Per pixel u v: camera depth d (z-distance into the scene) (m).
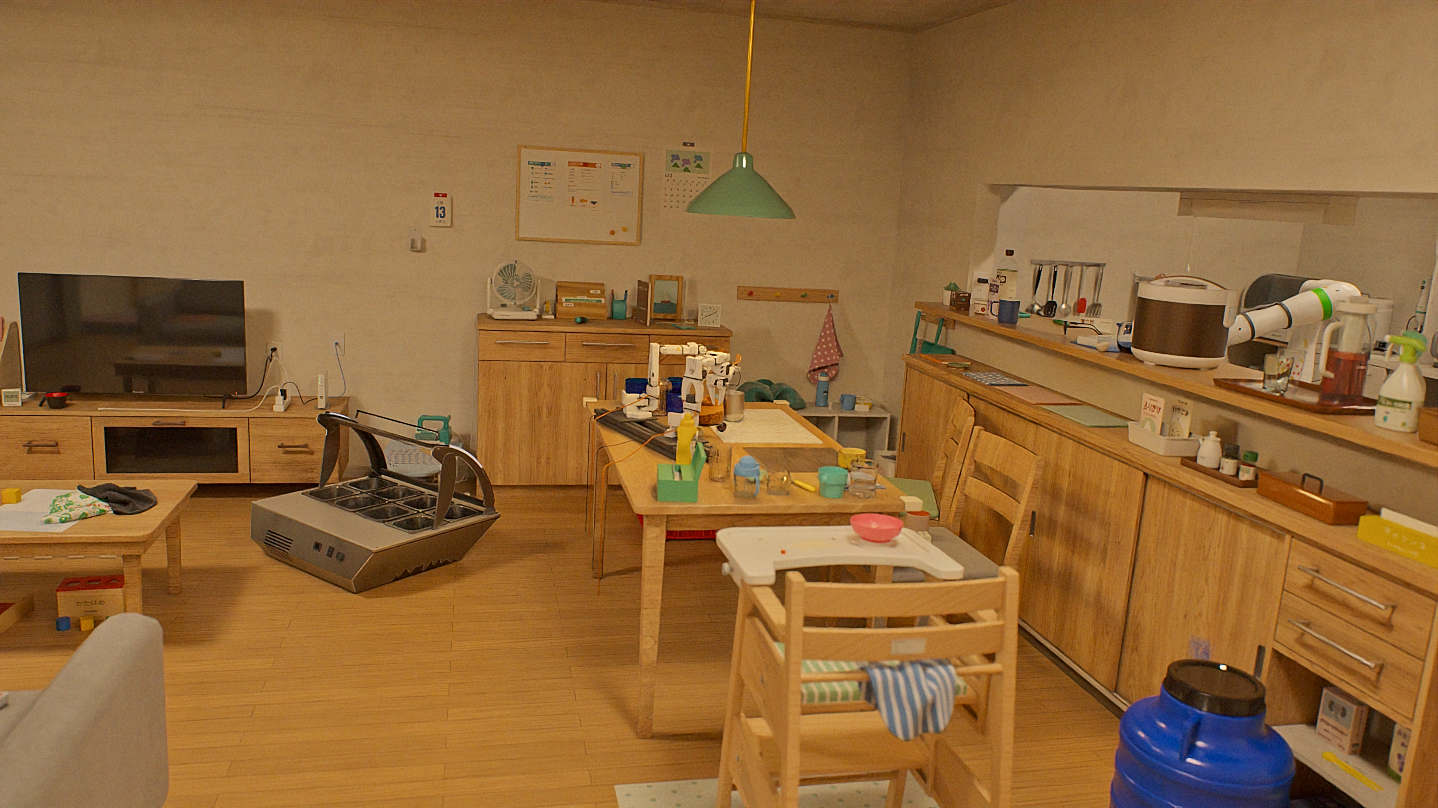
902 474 4.815
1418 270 5.407
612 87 5.148
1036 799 2.761
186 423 4.635
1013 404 3.791
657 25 5.135
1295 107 2.886
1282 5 2.939
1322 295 3.915
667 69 5.188
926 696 1.982
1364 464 2.646
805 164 5.437
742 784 2.320
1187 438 3.041
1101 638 3.278
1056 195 5.779
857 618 3.875
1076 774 2.895
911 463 4.718
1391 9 2.587
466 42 4.961
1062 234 5.835
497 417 4.945
